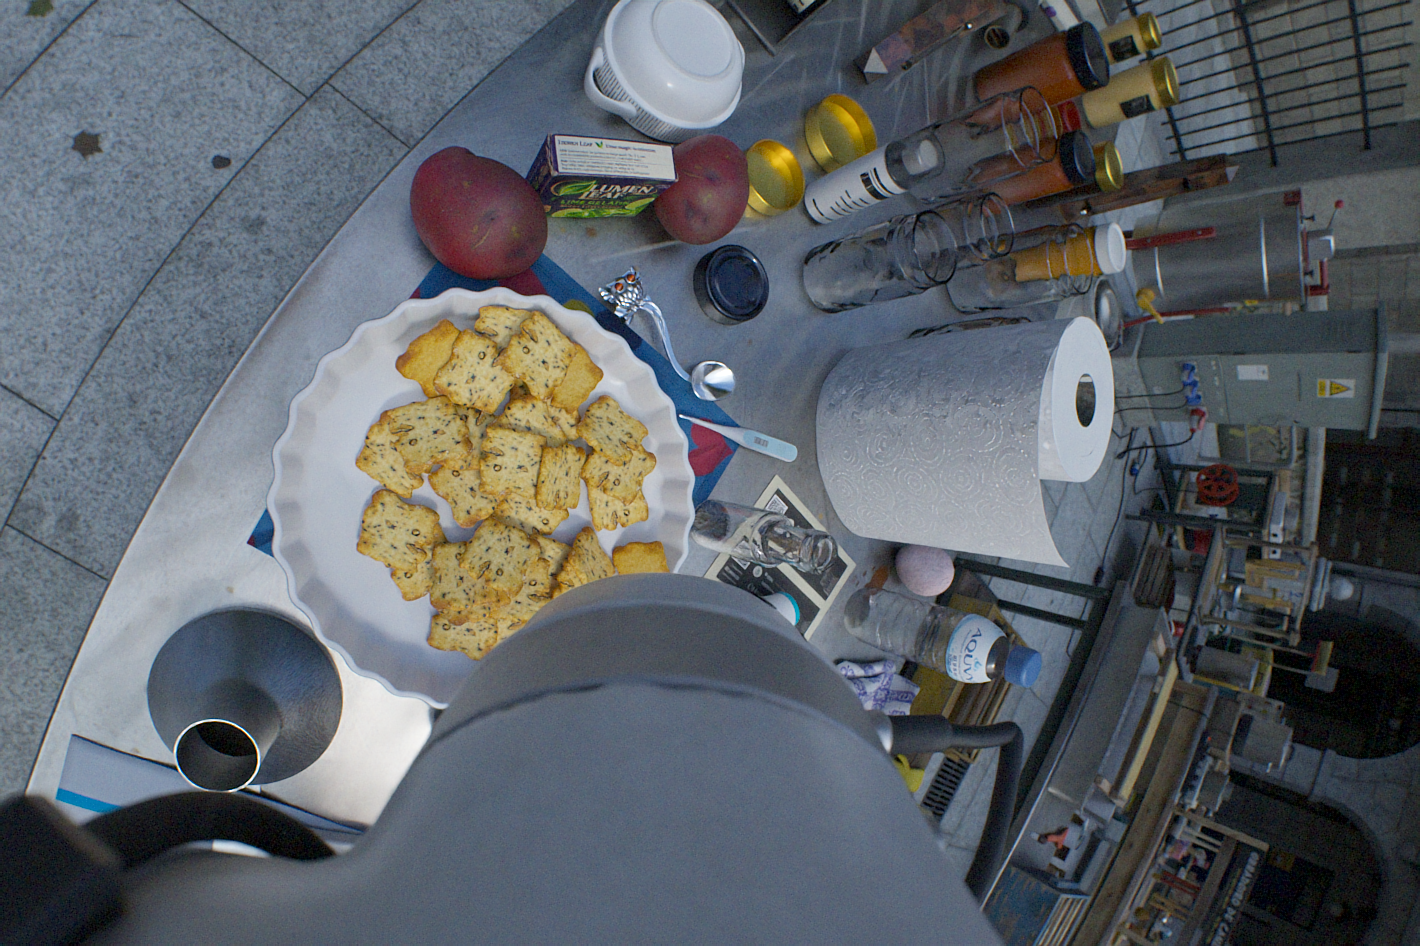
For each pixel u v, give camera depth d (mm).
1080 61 466
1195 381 2439
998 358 361
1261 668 4577
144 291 705
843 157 479
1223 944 1814
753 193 418
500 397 331
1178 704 2468
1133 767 1320
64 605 698
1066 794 1293
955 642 452
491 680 63
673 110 348
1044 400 337
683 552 408
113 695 242
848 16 456
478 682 66
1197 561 3907
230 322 803
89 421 689
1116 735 1549
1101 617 1481
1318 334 1863
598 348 364
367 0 785
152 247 697
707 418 448
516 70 313
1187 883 2088
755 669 63
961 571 1926
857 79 476
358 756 335
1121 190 636
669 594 111
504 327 319
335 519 304
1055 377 333
